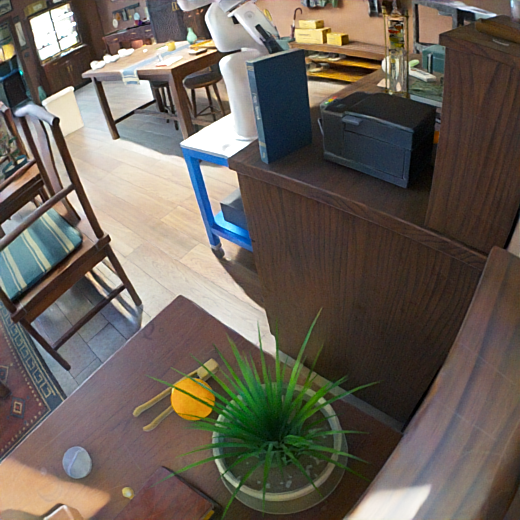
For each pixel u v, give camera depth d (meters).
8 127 1.672
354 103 0.640
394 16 0.660
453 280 0.571
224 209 1.494
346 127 0.620
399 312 0.729
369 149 0.616
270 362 0.466
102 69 2.384
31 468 0.368
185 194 2.148
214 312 1.497
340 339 0.972
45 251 1.212
